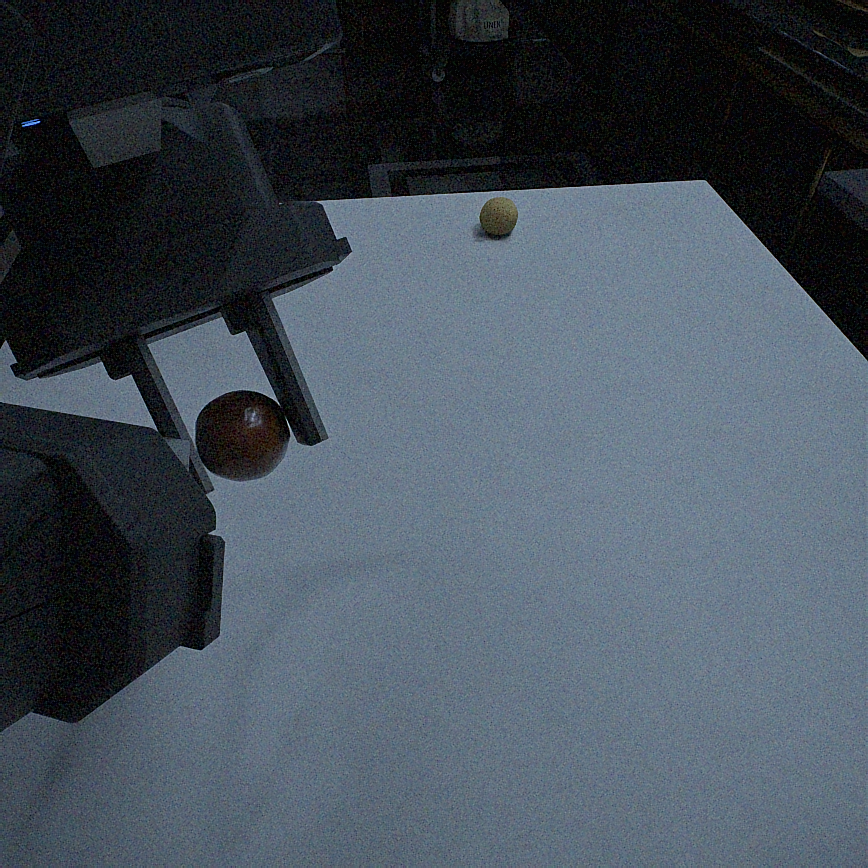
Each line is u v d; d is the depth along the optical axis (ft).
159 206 0.768
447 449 1.689
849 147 2.307
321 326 2.065
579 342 1.995
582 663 1.284
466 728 1.200
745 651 1.298
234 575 1.432
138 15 0.560
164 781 1.143
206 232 0.779
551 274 2.261
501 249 2.381
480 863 1.053
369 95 10.644
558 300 2.151
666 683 1.255
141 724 1.211
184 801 1.120
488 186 8.312
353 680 1.265
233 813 1.107
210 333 2.045
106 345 0.784
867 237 2.261
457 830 1.086
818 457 1.657
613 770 1.148
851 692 1.239
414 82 11.057
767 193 2.779
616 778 1.139
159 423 0.805
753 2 2.782
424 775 1.145
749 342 1.986
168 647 0.440
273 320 0.842
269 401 0.889
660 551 1.464
